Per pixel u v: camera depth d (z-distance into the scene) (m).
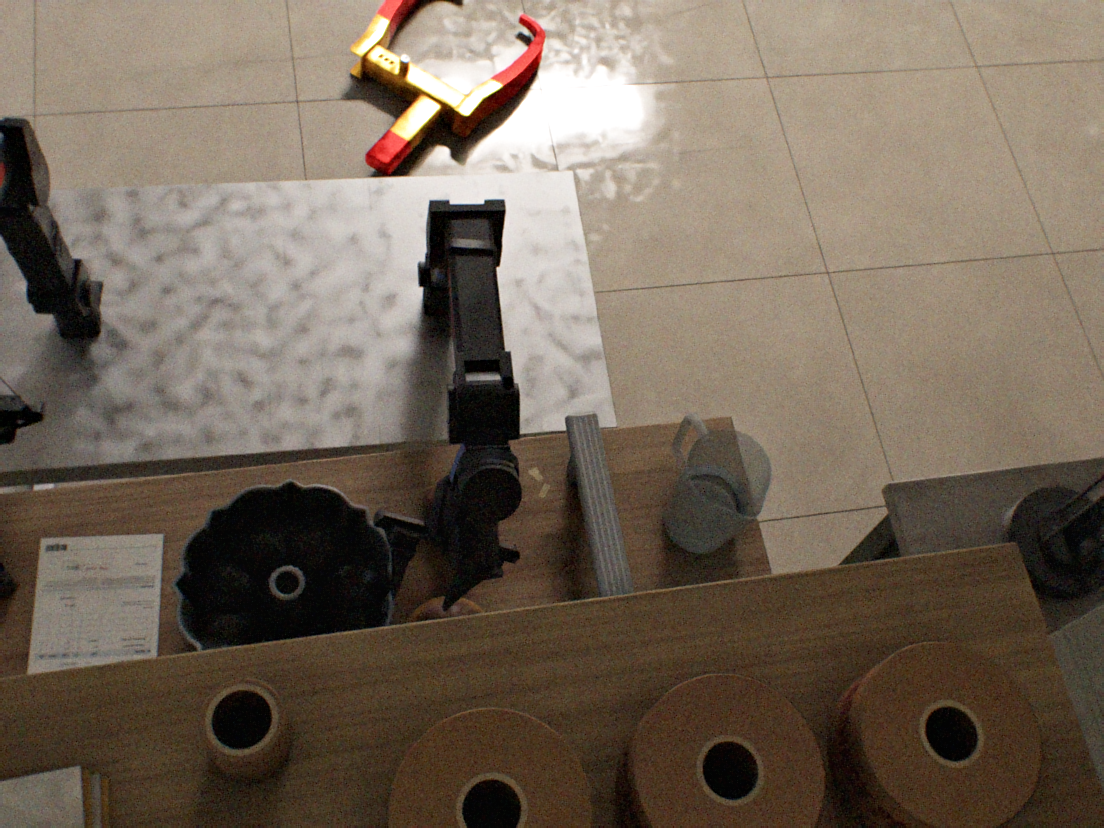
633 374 2.750
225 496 1.596
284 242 1.825
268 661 0.875
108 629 1.500
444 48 3.096
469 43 3.114
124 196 1.824
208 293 1.771
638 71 3.146
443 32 3.119
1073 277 3.034
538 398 1.765
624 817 0.847
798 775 0.817
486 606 1.576
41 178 1.382
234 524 1.518
